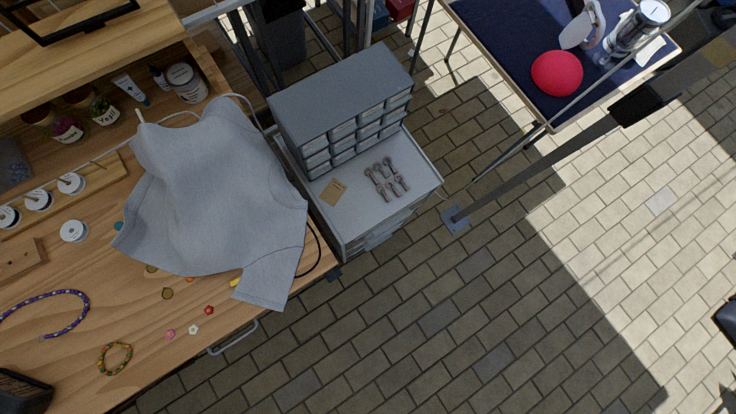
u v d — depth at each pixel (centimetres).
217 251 62.4
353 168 84.8
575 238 150.9
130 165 70.6
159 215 67.2
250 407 125.4
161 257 65.2
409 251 144.7
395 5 149.1
